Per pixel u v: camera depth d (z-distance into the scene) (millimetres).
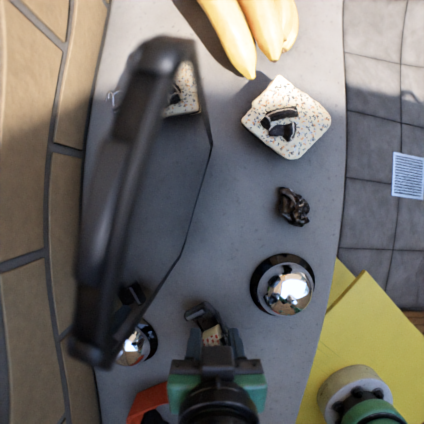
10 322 173
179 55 67
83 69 253
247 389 158
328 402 373
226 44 221
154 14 273
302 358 310
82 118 277
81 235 69
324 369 414
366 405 329
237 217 295
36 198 209
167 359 314
